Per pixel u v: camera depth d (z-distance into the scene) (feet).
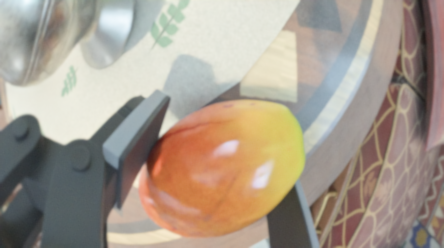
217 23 0.260
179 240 0.375
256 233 0.359
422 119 0.619
